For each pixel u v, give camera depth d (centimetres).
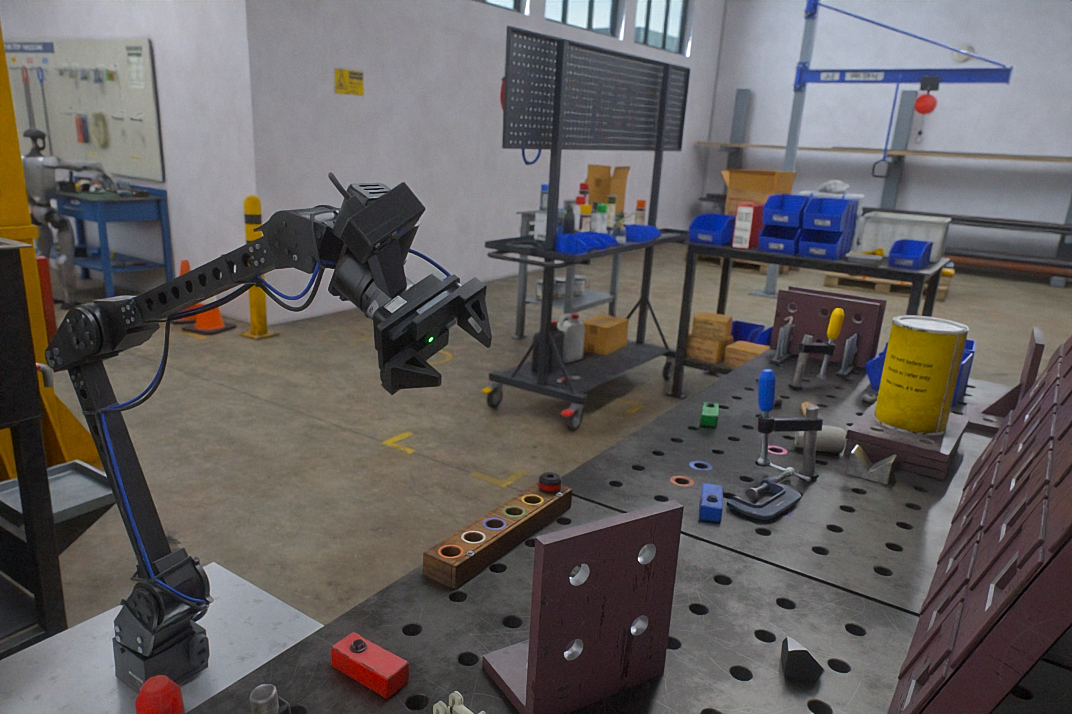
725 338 459.4
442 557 118.2
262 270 87.7
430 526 307.6
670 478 159.3
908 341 171.4
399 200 69.0
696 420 192.8
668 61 1042.1
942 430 175.6
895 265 395.8
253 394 442.0
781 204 446.4
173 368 479.0
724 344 463.4
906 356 172.2
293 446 375.4
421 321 74.7
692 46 1093.3
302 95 569.7
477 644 105.2
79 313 100.6
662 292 794.1
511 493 339.0
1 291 179.6
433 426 409.3
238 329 572.8
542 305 408.5
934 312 765.4
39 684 115.7
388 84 636.6
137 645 112.6
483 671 100.1
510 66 349.7
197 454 361.3
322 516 311.0
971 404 211.0
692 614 114.4
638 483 156.2
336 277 80.1
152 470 343.3
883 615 117.1
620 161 989.2
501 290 761.3
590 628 91.7
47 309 489.6
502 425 415.8
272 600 137.5
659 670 100.9
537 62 365.9
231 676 118.8
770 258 425.7
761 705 97.1
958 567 106.5
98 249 646.8
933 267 401.7
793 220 415.4
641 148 471.3
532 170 831.4
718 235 438.9
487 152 761.4
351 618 109.3
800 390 220.8
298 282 601.2
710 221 471.8
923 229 416.3
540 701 90.6
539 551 85.1
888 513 149.6
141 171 620.3
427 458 369.8
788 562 130.1
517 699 93.5
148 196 613.6
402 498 329.2
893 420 176.6
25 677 117.0
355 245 69.3
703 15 1101.8
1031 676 105.9
